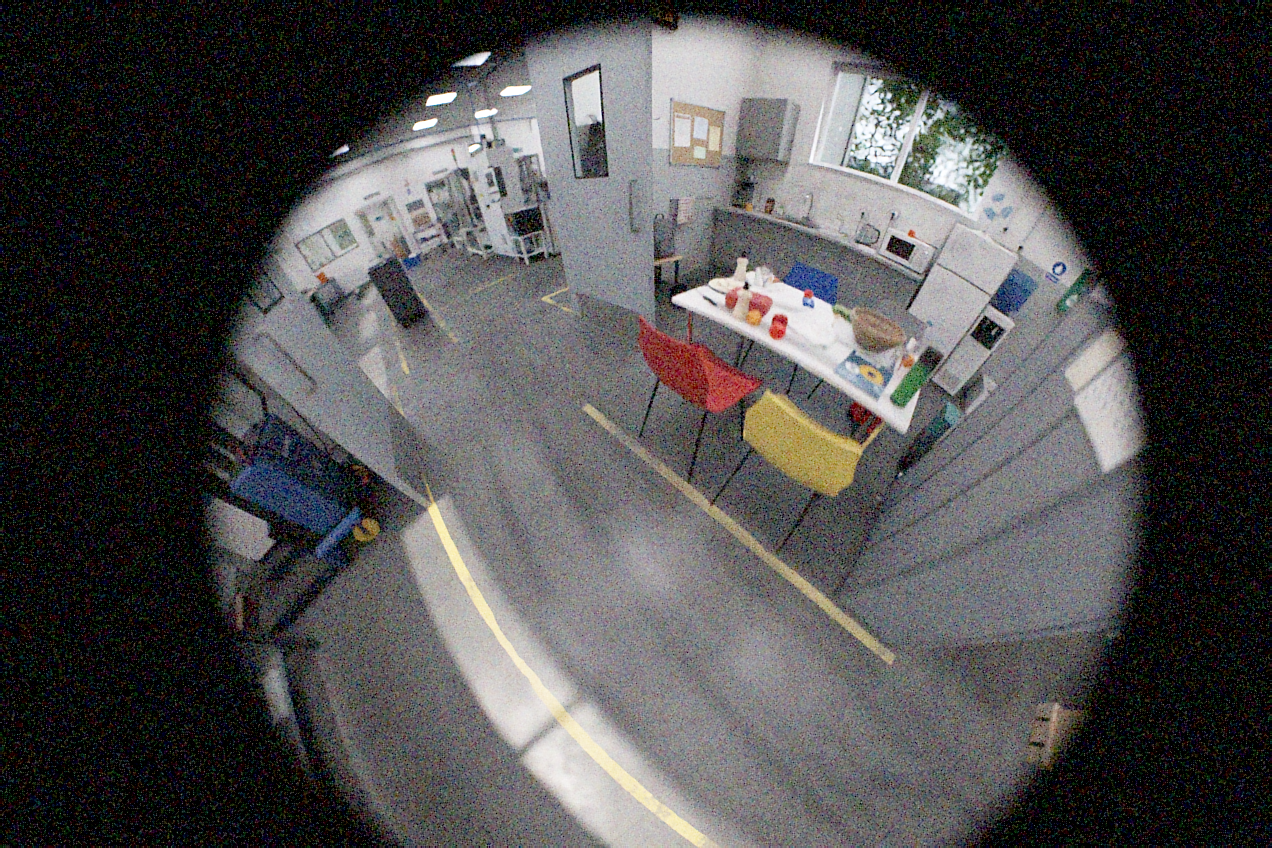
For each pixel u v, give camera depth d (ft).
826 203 6.591
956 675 3.176
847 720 3.052
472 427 5.686
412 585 3.827
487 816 2.144
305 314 2.281
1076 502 0.897
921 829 1.903
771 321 3.525
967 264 4.104
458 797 2.214
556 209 5.195
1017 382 2.067
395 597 3.671
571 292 7.500
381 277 6.718
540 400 6.098
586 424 5.720
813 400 6.345
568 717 3.101
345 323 10.946
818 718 3.111
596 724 3.084
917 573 2.420
